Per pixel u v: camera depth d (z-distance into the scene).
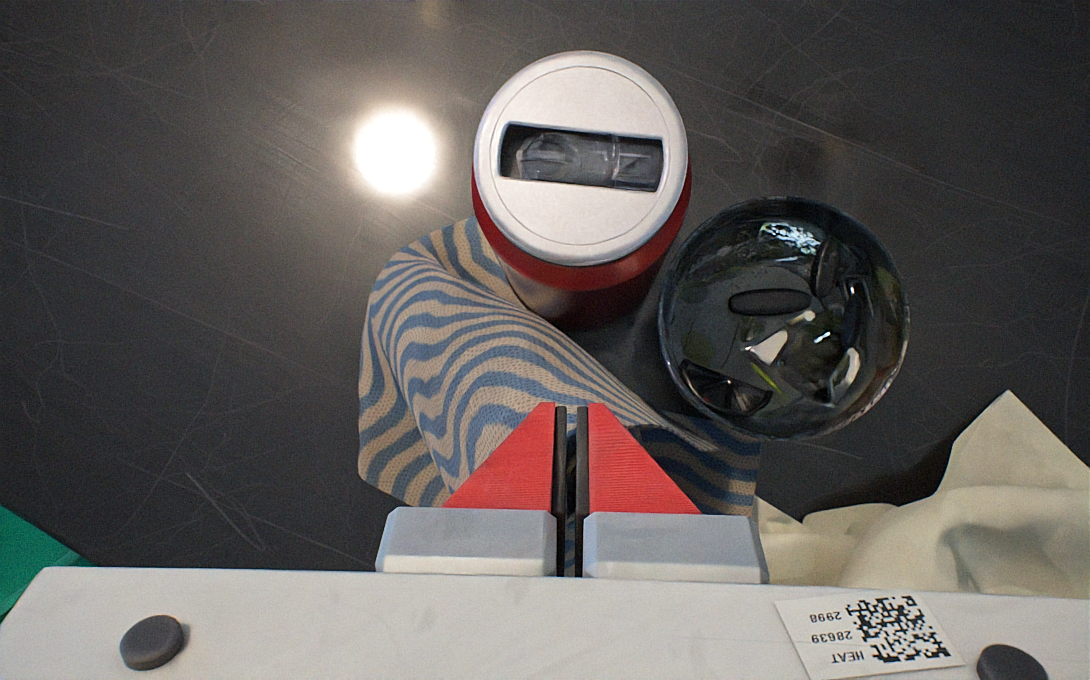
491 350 0.229
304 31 0.410
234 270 0.402
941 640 0.092
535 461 0.134
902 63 0.390
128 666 0.090
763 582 0.109
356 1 0.410
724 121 0.393
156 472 0.396
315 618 0.095
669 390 0.383
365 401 0.383
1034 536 0.322
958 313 0.378
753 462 0.367
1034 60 0.386
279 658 0.091
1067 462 0.367
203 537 0.391
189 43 0.414
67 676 0.090
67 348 0.404
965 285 0.379
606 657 0.091
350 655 0.091
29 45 0.419
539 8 0.404
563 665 0.090
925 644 0.092
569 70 0.249
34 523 0.398
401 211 0.399
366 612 0.096
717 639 0.093
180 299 0.402
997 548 0.333
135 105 0.413
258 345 0.398
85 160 0.412
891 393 0.377
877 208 0.385
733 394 0.309
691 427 0.379
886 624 0.094
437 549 0.111
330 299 0.398
